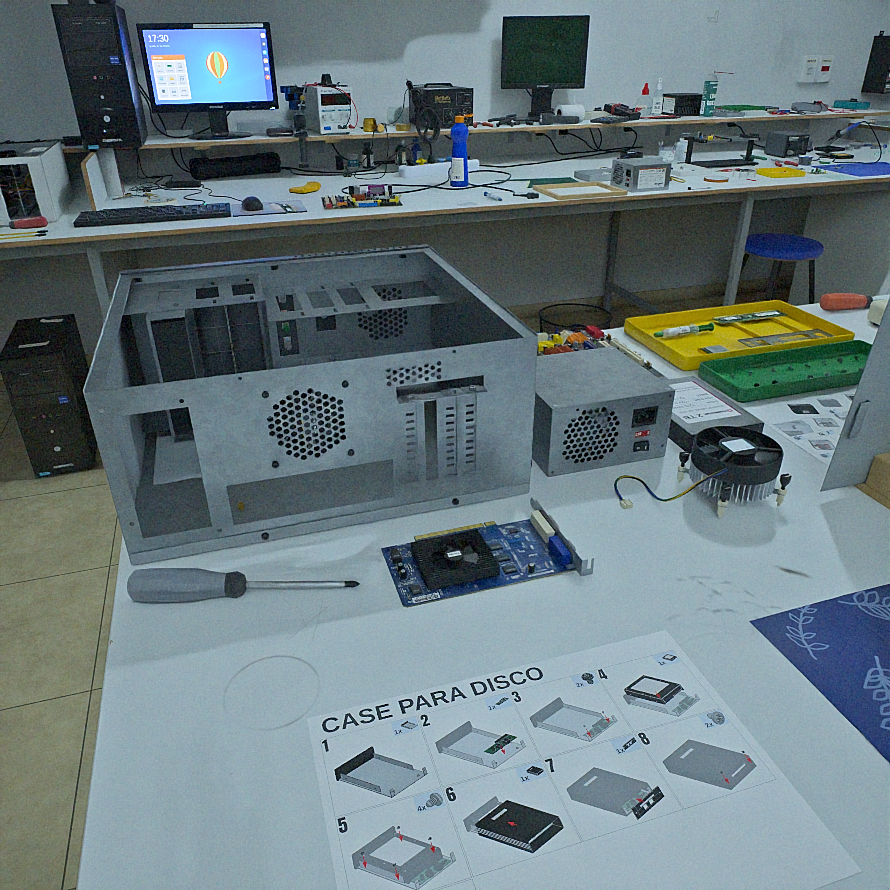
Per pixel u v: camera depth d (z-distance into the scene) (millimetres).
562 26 2893
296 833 447
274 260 949
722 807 458
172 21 2650
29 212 2130
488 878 421
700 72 3328
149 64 2489
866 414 716
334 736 509
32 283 2919
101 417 605
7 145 2314
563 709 527
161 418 909
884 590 636
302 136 2634
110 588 1867
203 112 2816
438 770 484
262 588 649
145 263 3010
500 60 3049
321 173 2839
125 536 661
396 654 578
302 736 510
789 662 565
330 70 2878
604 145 3357
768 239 2982
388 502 730
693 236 3724
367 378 660
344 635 597
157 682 555
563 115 2940
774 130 3578
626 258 3668
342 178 2728
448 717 522
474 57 3013
